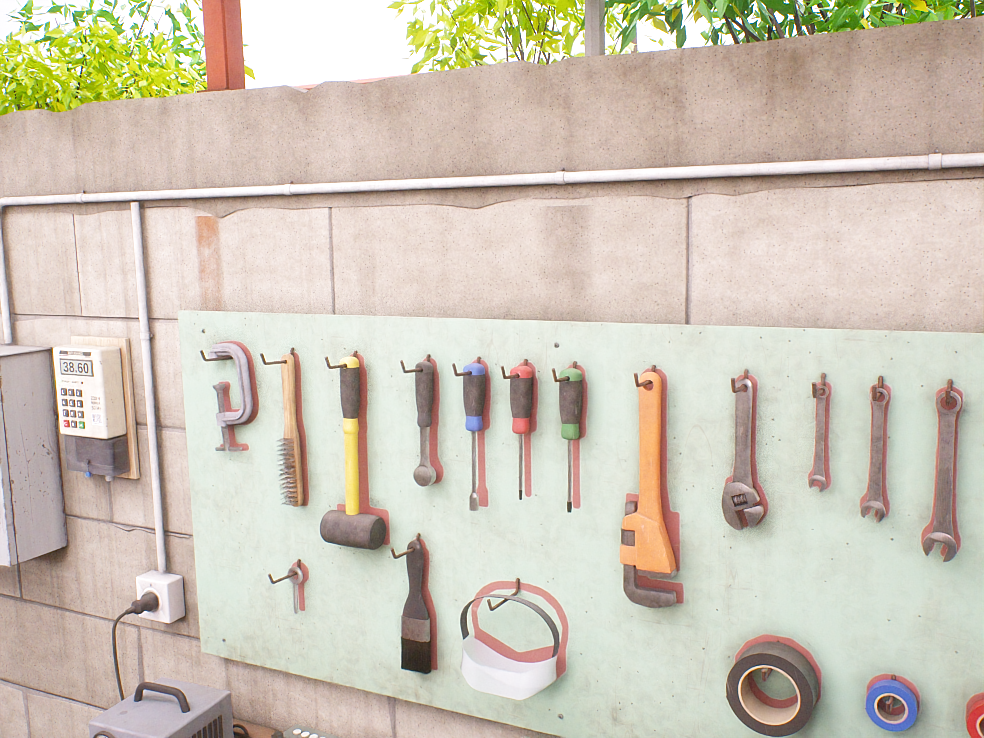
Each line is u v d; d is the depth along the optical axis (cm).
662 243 138.0
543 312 147.9
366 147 157.7
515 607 153.4
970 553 122.2
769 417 131.1
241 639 181.3
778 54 127.2
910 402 122.8
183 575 191.0
